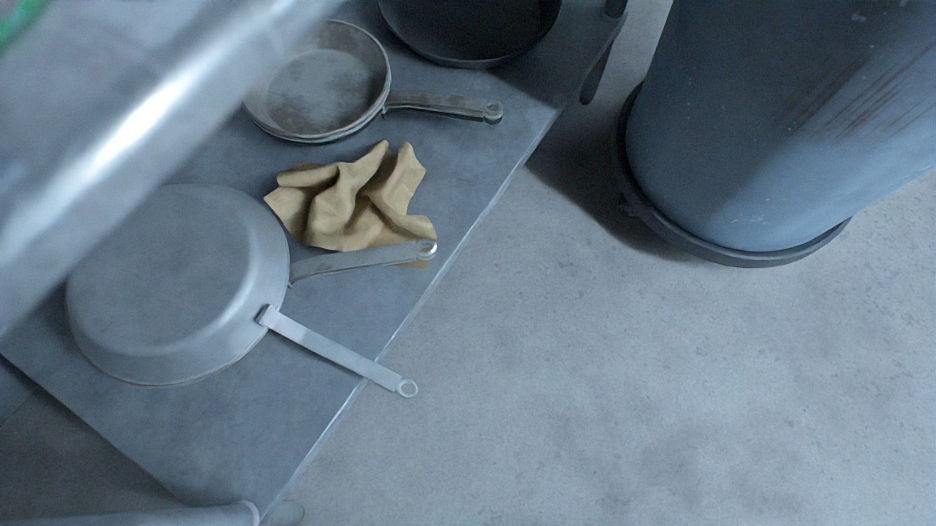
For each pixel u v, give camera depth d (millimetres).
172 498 960
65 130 194
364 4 1083
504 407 1033
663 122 902
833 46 587
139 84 204
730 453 1005
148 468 730
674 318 1110
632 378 1059
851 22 552
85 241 206
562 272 1147
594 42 1052
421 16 1070
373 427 1014
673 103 853
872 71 580
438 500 966
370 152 878
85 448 992
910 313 1122
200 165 925
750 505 970
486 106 845
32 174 188
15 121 195
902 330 1107
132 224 744
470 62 958
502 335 1090
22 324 808
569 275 1145
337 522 949
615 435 1015
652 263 1159
